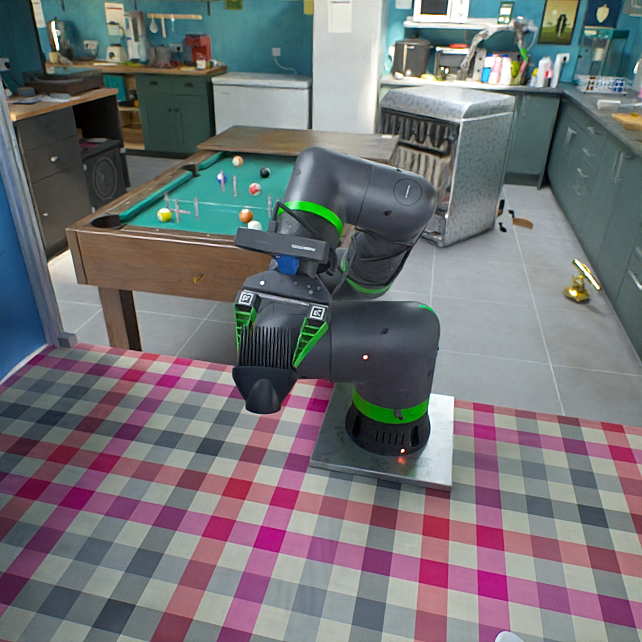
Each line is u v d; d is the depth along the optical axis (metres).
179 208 2.216
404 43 4.952
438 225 3.919
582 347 2.816
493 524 0.841
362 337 0.844
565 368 2.650
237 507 0.859
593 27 4.955
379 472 0.909
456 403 1.094
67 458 0.942
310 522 0.837
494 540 0.816
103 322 2.934
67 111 3.540
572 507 0.872
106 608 0.712
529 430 1.028
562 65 5.157
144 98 5.579
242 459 0.949
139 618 0.702
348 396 1.081
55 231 3.572
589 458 0.968
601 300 3.272
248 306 0.791
